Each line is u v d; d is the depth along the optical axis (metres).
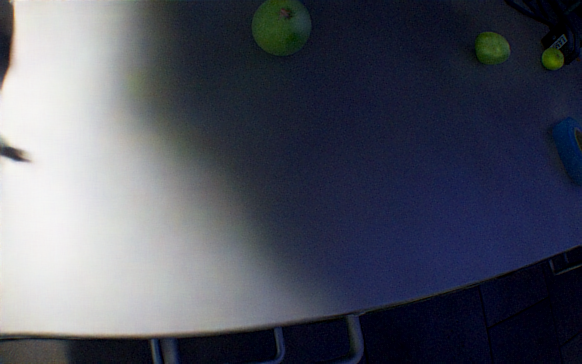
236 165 0.137
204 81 0.147
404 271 0.149
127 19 0.144
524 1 0.465
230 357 0.900
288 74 0.169
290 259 0.131
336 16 0.206
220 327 0.110
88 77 0.125
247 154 0.141
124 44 0.138
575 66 0.459
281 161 0.147
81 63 0.126
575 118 0.342
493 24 0.330
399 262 0.150
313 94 0.170
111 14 0.141
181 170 0.127
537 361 1.367
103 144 0.118
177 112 0.136
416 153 0.183
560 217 0.231
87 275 0.098
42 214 0.098
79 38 0.129
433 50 0.239
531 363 1.345
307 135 0.158
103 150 0.117
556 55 0.336
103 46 0.133
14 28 0.116
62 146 0.110
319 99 0.170
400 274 0.148
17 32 0.116
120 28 0.140
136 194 0.116
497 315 1.369
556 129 0.279
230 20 0.169
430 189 0.177
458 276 0.161
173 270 0.112
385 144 0.176
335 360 0.223
